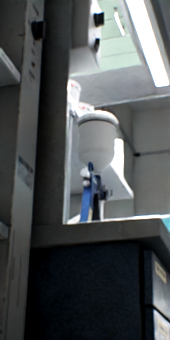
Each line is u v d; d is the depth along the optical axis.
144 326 1.011
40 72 1.234
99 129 1.338
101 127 1.341
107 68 2.184
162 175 3.976
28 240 1.029
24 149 1.056
